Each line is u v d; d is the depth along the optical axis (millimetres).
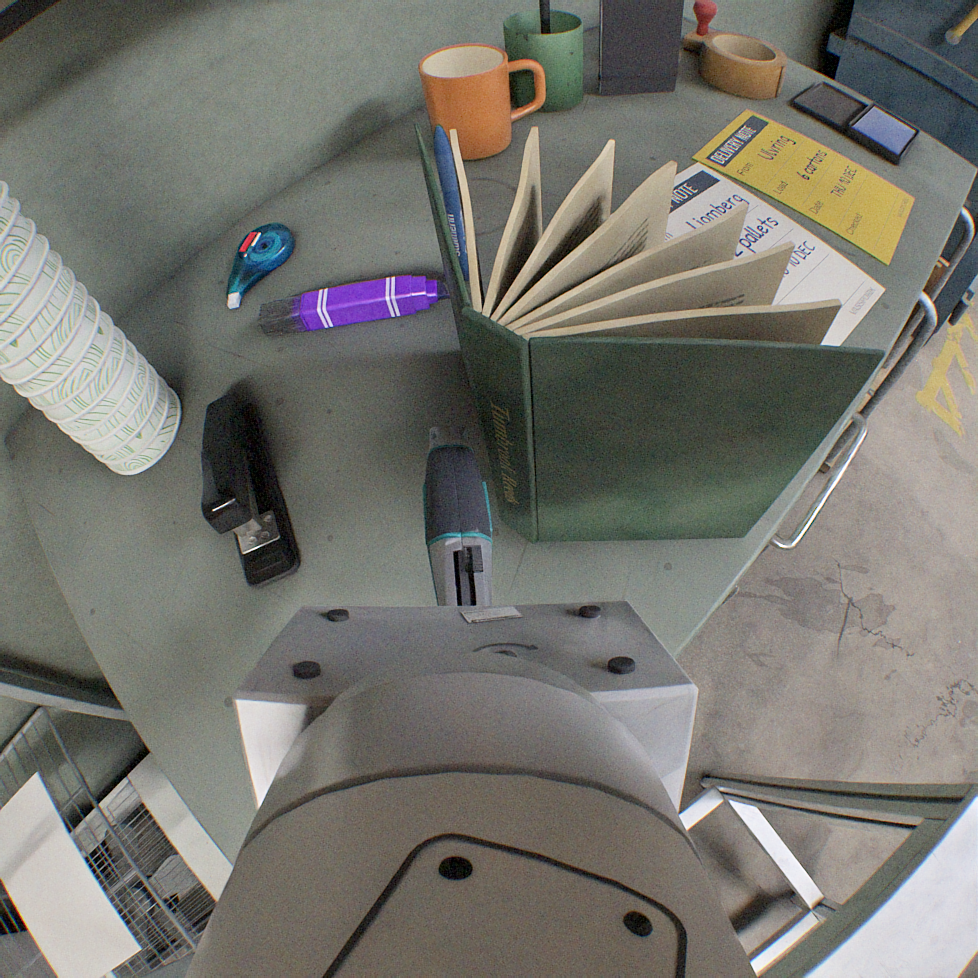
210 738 315
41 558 556
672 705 114
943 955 249
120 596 358
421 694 87
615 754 79
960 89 833
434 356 411
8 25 216
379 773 67
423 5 462
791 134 503
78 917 494
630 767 78
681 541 341
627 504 295
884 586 1217
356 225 480
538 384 202
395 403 398
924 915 270
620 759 79
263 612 346
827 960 273
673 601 327
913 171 478
